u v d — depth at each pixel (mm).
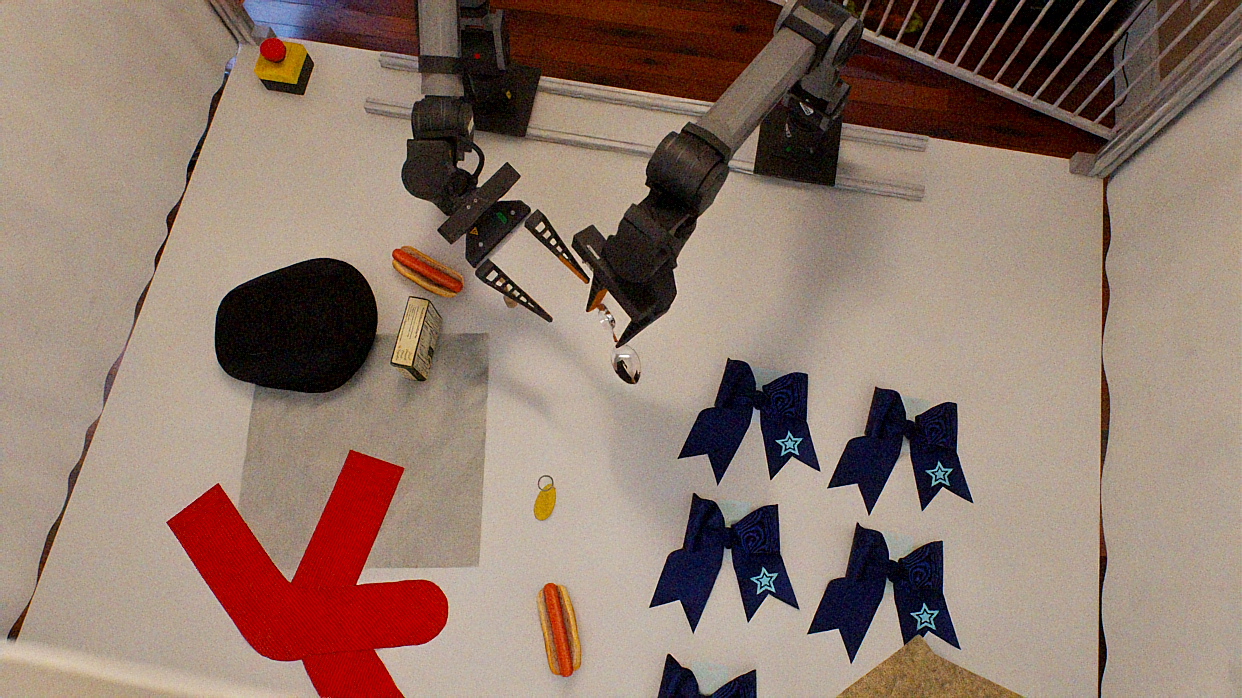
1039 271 1304
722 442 1218
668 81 2391
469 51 1218
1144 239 1208
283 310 1178
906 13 2411
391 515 1184
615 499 1194
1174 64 2132
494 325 1271
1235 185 1024
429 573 1162
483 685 1119
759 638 1140
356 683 1115
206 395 1235
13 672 209
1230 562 926
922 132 2347
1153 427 1116
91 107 1108
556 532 1180
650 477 1204
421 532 1175
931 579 1132
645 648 1135
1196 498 994
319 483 1196
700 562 1160
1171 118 1180
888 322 1277
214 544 1168
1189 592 978
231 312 1188
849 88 1162
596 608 1150
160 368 1247
